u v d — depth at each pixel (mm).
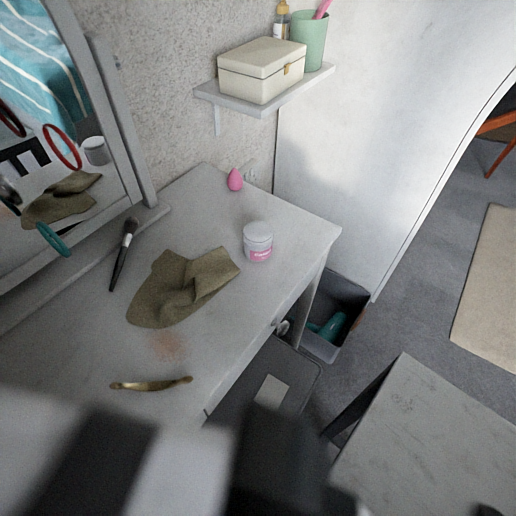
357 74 792
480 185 1965
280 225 671
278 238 646
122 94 503
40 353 487
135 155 583
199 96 703
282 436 102
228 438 105
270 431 102
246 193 741
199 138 801
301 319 966
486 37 629
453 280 1492
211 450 100
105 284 573
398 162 876
